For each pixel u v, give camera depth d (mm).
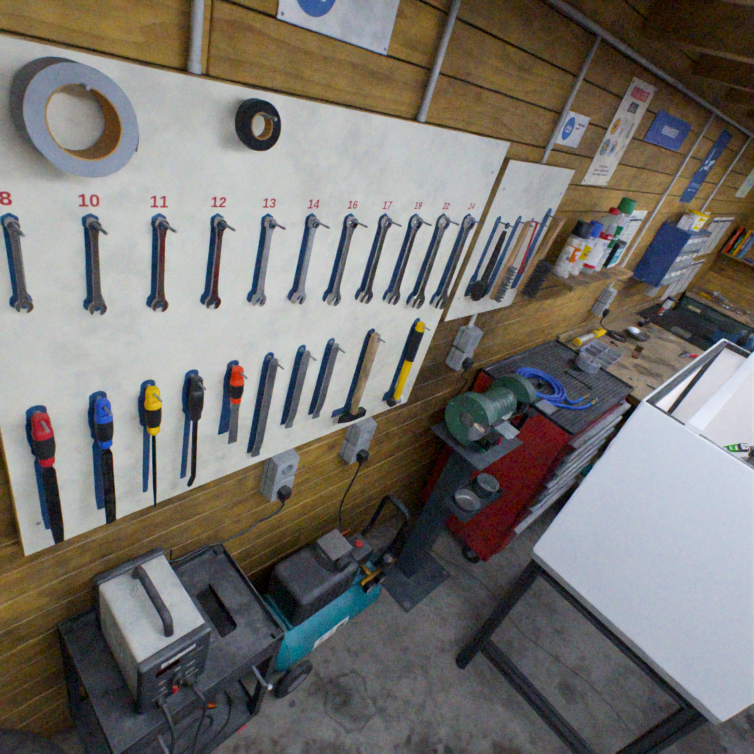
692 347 3299
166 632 1008
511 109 1237
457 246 1346
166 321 842
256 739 1593
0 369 698
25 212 610
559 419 1906
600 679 2113
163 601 1030
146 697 1020
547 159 1503
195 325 890
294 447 1457
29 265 647
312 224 921
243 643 1243
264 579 1853
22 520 875
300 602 1492
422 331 1415
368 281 1138
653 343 3141
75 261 683
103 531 1102
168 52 657
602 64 1406
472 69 1064
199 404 960
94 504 971
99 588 1061
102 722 1039
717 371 1920
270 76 769
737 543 1159
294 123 793
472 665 2000
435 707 1828
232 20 688
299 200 889
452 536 2525
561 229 1874
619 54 1438
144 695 1008
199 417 982
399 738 1712
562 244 1967
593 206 1958
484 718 1847
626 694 2092
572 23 1208
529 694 1742
